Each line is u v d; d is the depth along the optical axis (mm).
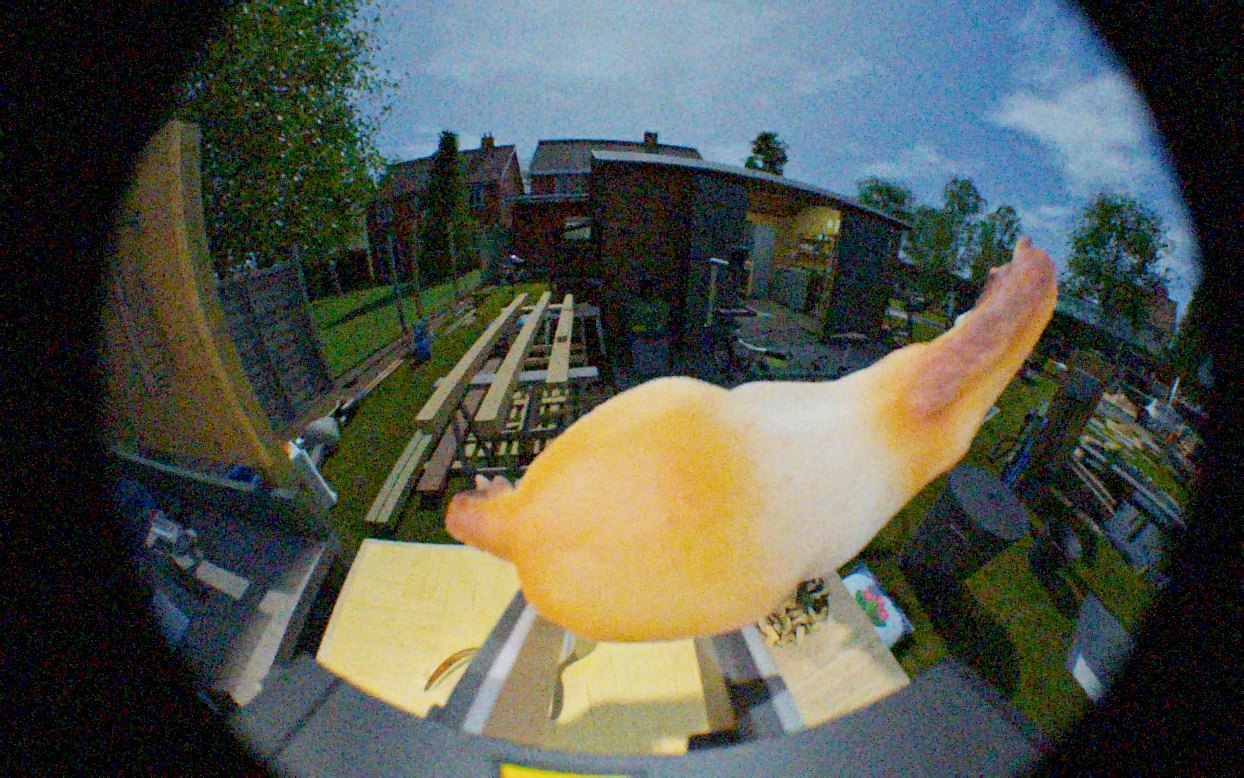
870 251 3226
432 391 2382
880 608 737
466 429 1836
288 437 1423
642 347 2610
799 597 289
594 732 170
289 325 1591
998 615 538
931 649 569
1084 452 1189
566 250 4633
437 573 319
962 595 721
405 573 302
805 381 2847
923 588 807
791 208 5690
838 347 3869
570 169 13599
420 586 292
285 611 152
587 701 203
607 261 2815
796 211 5722
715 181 2494
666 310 2551
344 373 2562
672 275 3036
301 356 1760
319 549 272
